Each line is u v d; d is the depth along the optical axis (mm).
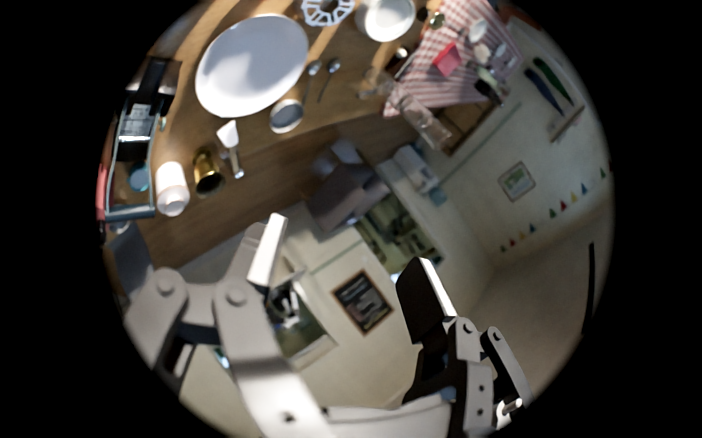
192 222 1689
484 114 2757
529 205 2777
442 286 84
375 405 2058
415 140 4105
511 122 2483
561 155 1940
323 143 2234
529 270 2672
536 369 919
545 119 1945
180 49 185
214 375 1601
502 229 3415
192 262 2197
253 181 1957
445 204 4086
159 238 1396
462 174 3699
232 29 227
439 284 84
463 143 3373
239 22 220
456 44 687
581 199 1802
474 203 3741
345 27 405
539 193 2537
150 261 658
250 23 243
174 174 387
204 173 422
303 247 2864
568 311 1133
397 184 3891
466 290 3365
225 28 225
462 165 3600
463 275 3485
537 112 2012
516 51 996
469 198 3791
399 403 1969
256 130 559
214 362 1699
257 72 383
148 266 644
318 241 2970
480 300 3299
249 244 65
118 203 276
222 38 231
